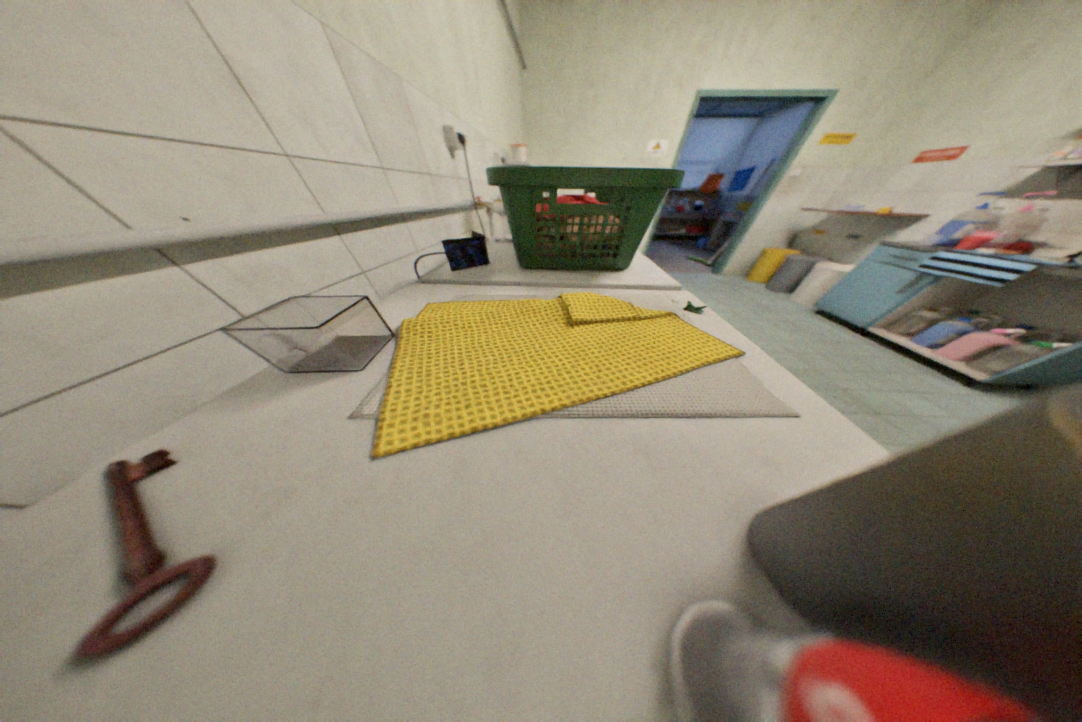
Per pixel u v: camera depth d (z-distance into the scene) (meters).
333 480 0.151
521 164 1.663
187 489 0.145
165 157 0.259
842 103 2.053
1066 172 1.352
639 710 0.085
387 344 0.284
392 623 0.101
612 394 0.212
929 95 1.914
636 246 0.518
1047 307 1.385
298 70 0.379
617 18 1.785
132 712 0.083
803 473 0.158
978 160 1.666
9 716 0.082
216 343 0.307
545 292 0.439
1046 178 1.425
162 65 0.254
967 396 1.357
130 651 0.094
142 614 0.102
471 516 0.135
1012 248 1.409
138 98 0.241
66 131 0.207
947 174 1.798
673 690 0.088
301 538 0.125
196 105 0.278
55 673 0.090
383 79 0.550
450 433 0.177
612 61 1.943
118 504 0.132
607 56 1.925
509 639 0.098
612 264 0.550
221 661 0.093
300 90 0.384
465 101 0.980
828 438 0.181
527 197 0.428
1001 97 1.592
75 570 0.114
